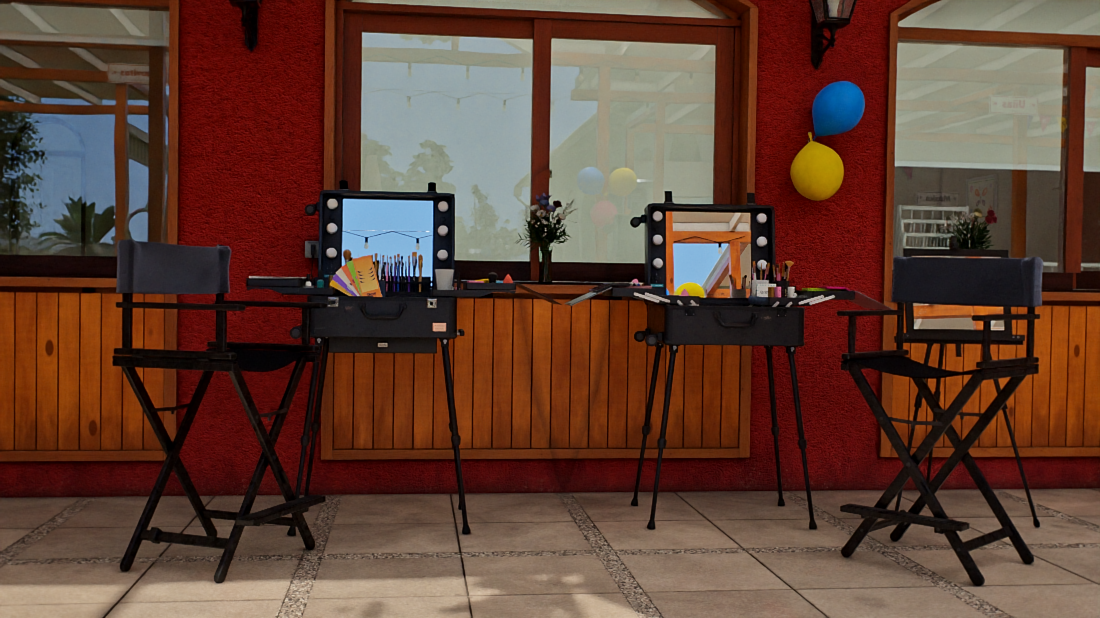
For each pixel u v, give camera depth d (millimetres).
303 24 5126
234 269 5116
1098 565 4084
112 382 5049
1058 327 5604
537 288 5242
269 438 3858
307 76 5134
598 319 5316
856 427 5502
